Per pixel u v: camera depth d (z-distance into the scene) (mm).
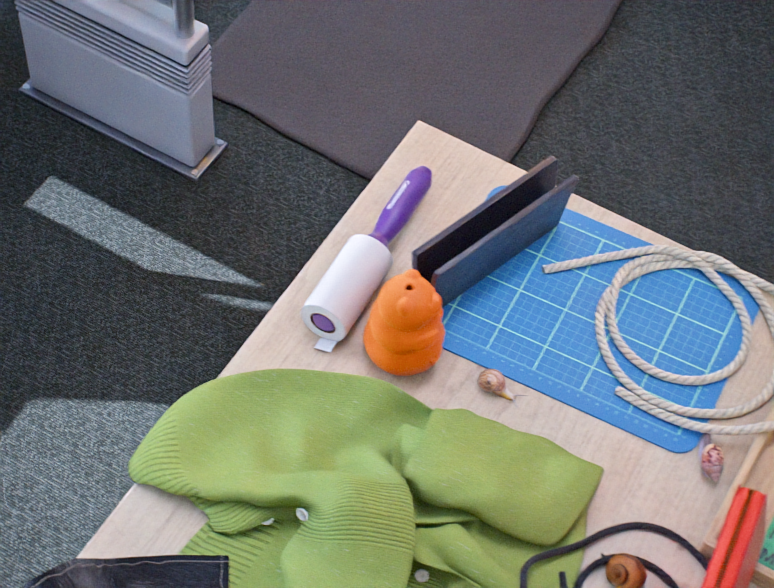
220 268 2756
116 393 2603
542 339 1615
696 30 3141
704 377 1588
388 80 3019
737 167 2944
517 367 1594
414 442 1507
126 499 1493
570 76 3055
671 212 2876
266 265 2765
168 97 2743
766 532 1498
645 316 1638
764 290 1667
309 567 1404
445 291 1592
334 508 1412
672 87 3051
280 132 2933
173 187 2853
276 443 1520
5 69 2993
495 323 1623
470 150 1758
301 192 2861
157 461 1495
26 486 2500
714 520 1483
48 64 2868
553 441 1550
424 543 1443
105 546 1465
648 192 2900
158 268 2750
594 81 3051
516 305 1637
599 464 1538
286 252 2783
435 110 2982
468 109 2987
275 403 1548
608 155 2946
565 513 1471
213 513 1472
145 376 2624
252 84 2991
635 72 3069
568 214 1709
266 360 1587
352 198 2859
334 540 1411
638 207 2879
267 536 1470
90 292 2715
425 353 1548
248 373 1553
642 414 1570
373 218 1697
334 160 2898
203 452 1513
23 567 2423
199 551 1458
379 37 3081
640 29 3136
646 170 2930
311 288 1640
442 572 1447
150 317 2691
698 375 1599
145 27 2649
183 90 2706
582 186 2901
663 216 2870
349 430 1537
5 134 2904
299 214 2832
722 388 1592
